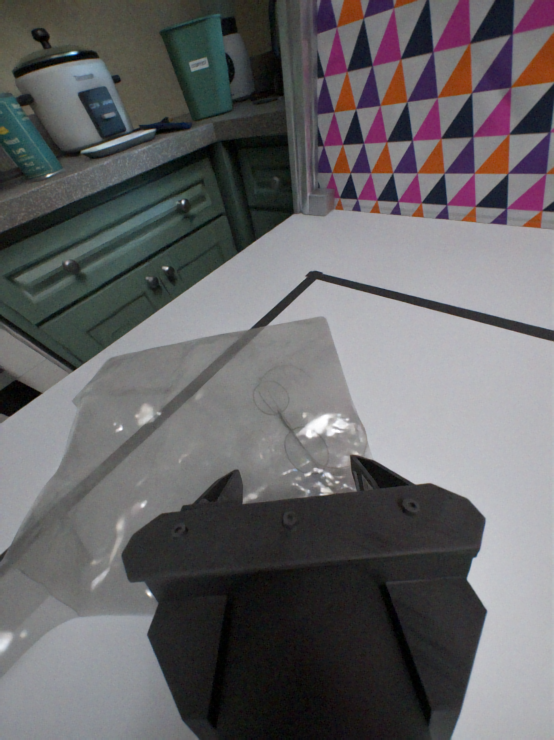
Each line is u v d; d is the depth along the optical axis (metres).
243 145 0.653
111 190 0.547
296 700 0.051
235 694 0.057
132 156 0.512
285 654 0.057
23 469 0.230
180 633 0.076
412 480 0.168
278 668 0.056
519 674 0.112
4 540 0.192
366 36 0.301
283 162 0.602
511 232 0.327
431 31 0.269
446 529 0.063
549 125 0.264
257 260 0.404
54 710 0.131
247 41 0.921
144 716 0.124
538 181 0.296
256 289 0.351
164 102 0.981
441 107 0.303
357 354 0.245
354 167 0.407
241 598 0.077
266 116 0.522
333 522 0.070
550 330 0.222
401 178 0.378
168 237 0.674
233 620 0.075
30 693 0.137
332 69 0.341
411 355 0.232
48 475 0.222
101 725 0.125
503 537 0.142
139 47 0.861
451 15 0.255
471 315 0.250
